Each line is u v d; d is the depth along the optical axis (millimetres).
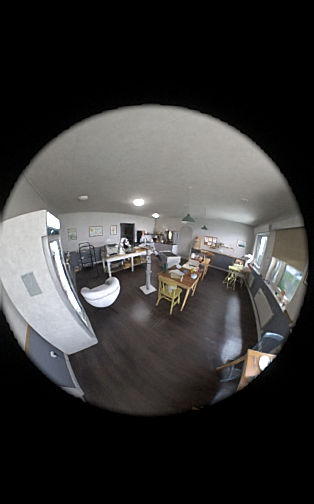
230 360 448
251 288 1827
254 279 1743
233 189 846
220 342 844
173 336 1162
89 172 716
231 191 935
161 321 1490
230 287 2401
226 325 1139
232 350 598
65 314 535
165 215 4889
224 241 3556
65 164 334
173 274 1909
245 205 1142
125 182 1269
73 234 2943
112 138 258
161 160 679
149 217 5970
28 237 223
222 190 1042
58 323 458
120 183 1284
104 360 641
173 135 259
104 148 366
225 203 1541
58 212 1923
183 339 1083
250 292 1797
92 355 651
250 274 2114
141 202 2512
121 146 398
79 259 3207
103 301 1282
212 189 1148
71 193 1128
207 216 3481
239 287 2308
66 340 496
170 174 996
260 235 1840
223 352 643
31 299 258
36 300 301
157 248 6187
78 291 2002
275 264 859
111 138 254
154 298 2149
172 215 4687
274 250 845
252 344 463
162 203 2663
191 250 5050
